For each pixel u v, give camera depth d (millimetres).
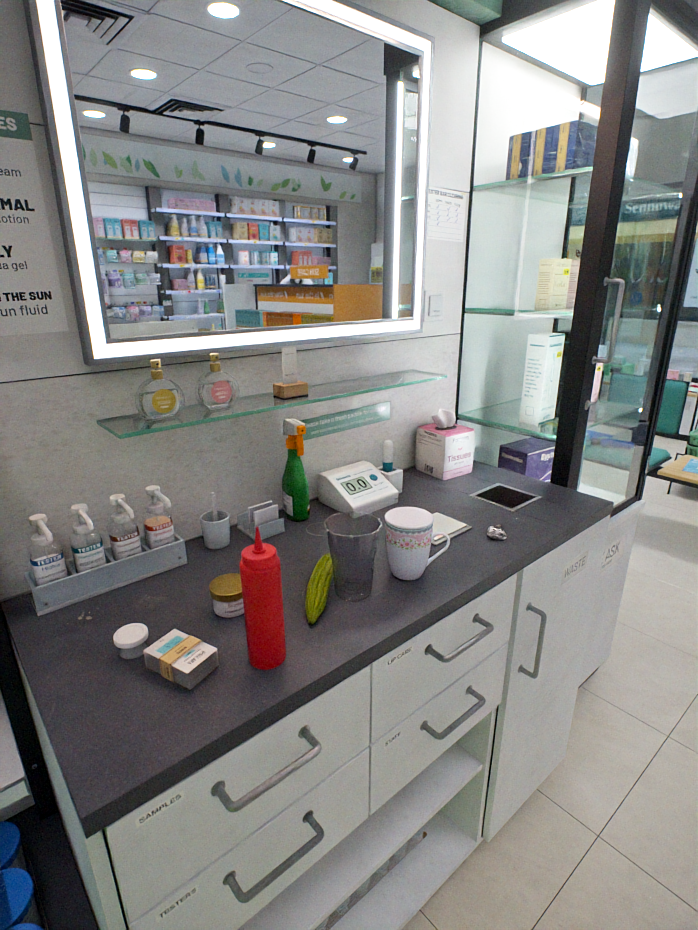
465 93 1251
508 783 1268
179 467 1015
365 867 990
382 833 1051
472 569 953
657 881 1287
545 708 1301
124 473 947
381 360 1296
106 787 544
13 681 868
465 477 1398
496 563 973
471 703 1019
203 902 662
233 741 621
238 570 955
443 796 1126
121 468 941
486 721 1163
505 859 1340
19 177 738
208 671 700
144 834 572
